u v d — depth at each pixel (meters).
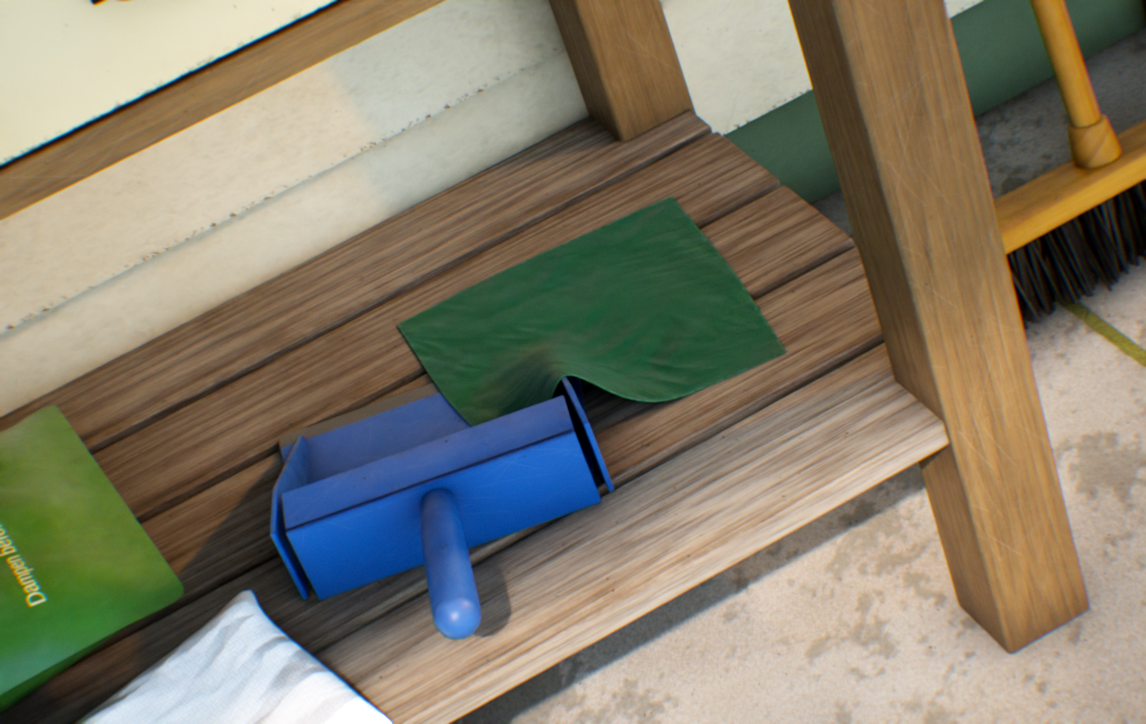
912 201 1.465
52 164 1.229
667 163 1.919
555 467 1.582
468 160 2.034
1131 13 2.261
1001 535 1.627
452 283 1.873
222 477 1.767
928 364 1.536
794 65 2.121
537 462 1.577
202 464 1.779
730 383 1.666
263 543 1.680
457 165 2.032
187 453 1.796
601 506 1.602
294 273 1.955
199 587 1.663
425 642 1.546
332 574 1.600
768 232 1.799
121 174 1.907
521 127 2.042
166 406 1.856
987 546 1.627
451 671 1.516
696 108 2.099
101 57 1.215
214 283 1.988
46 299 1.922
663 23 1.929
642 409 1.673
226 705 1.532
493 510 1.593
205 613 1.637
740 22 2.084
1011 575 1.649
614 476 1.623
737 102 2.113
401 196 2.023
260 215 1.981
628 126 1.959
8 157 1.218
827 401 1.619
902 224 1.470
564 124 2.056
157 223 1.934
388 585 1.603
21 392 1.959
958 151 1.462
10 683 1.543
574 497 1.598
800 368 1.656
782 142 2.162
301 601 1.617
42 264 1.910
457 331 1.815
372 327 1.857
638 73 1.941
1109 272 1.970
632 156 1.943
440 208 1.968
